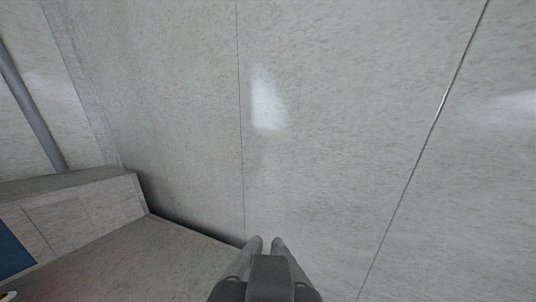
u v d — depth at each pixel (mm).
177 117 315
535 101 129
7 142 315
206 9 216
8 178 322
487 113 142
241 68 224
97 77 386
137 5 262
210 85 257
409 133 171
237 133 267
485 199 163
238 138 270
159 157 393
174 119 321
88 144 430
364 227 230
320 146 216
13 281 239
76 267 265
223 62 233
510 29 122
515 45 124
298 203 264
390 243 222
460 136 155
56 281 241
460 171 164
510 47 125
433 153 168
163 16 248
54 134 371
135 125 388
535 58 122
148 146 397
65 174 361
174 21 243
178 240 334
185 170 365
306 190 249
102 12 302
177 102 301
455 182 169
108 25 307
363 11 153
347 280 277
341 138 201
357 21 157
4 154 314
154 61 289
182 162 360
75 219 297
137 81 329
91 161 440
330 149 212
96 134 440
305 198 255
